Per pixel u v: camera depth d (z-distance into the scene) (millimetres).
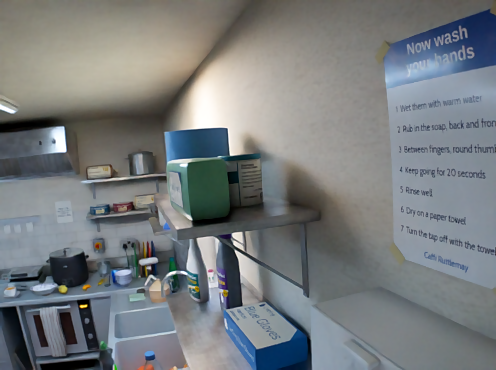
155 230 2410
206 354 852
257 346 759
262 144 1009
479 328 373
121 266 3550
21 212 3206
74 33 1017
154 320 2532
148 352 1426
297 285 817
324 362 493
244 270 1308
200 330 984
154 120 3577
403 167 488
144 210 3356
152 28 1093
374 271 578
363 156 581
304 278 824
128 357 2057
